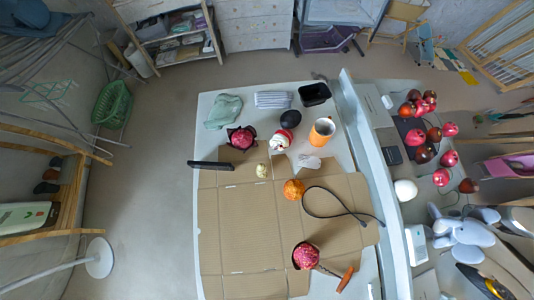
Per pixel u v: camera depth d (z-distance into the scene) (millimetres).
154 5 1025
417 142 548
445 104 1638
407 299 367
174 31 1366
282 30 1636
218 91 723
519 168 1125
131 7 997
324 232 507
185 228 1185
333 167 586
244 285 451
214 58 1862
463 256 316
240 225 518
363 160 598
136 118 1566
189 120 1538
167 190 1292
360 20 1423
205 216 527
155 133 1493
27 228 758
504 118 1507
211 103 699
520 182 1249
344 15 1475
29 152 886
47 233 732
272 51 1891
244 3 1320
